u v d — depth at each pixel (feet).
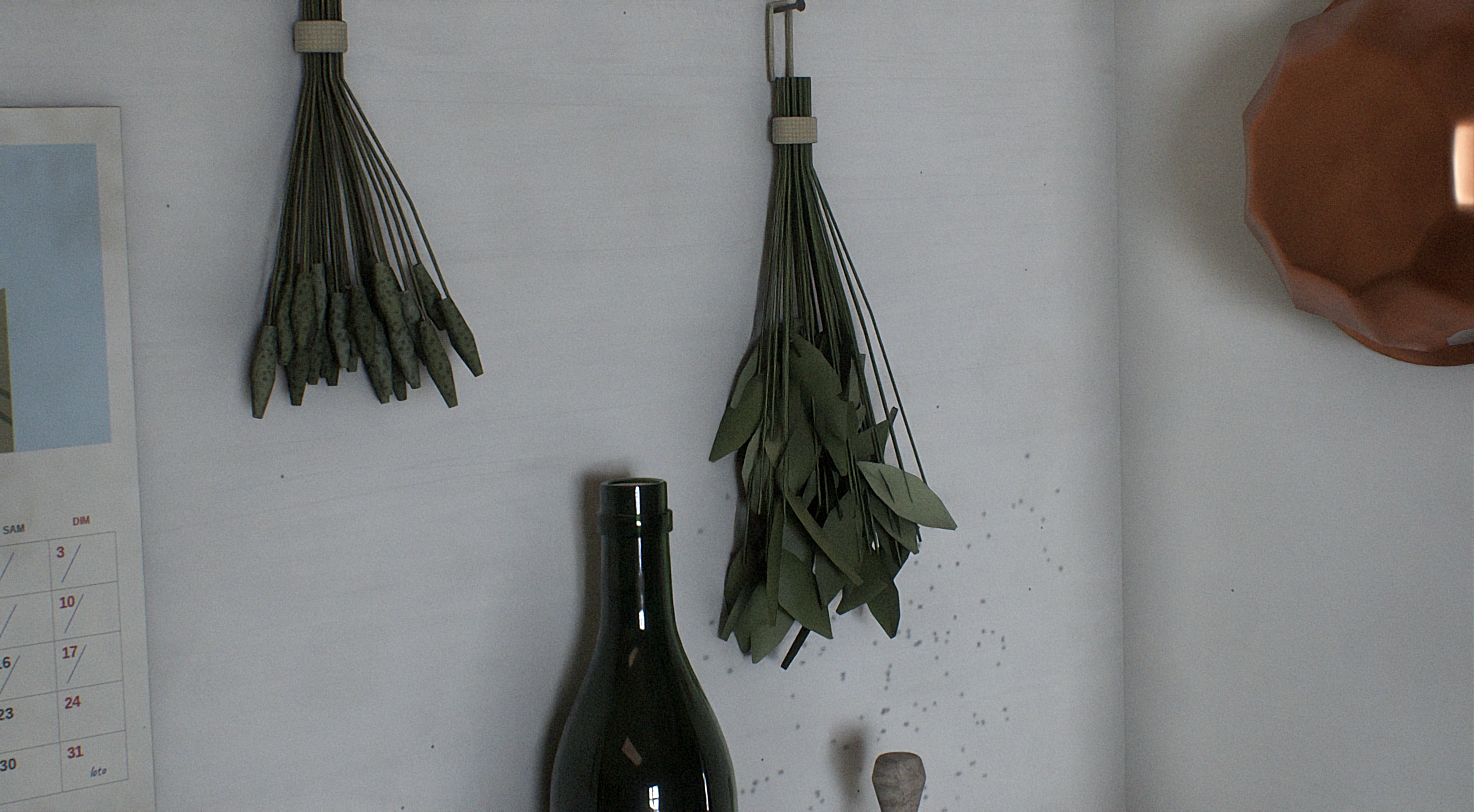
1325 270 3.865
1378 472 4.108
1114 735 4.531
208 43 3.278
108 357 3.181
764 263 3.926
